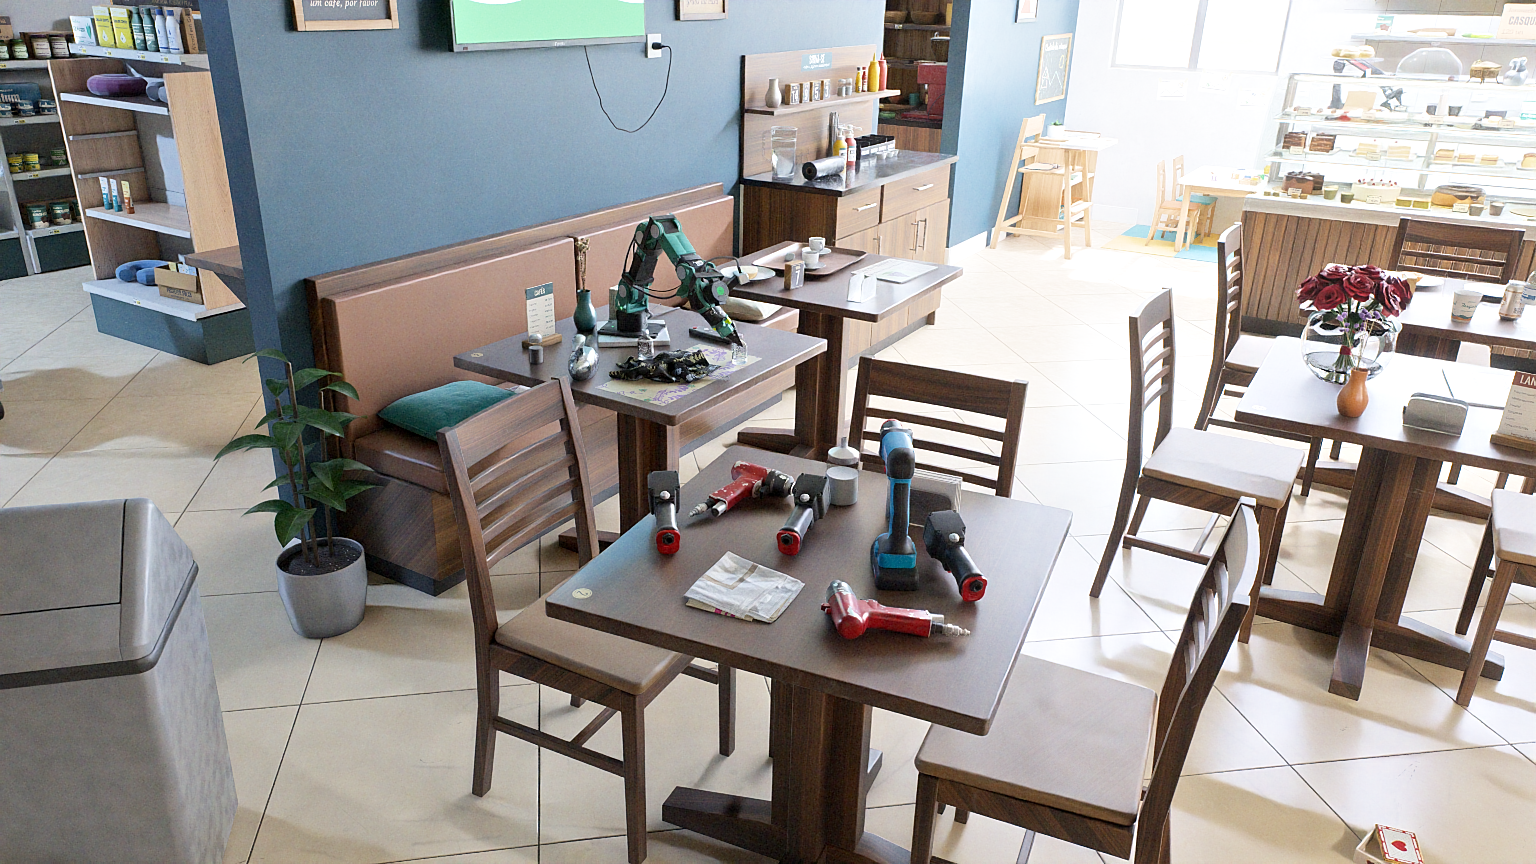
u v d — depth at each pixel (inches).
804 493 84.72
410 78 132.04
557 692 115.41
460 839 95.81
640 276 126.51
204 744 89.23
